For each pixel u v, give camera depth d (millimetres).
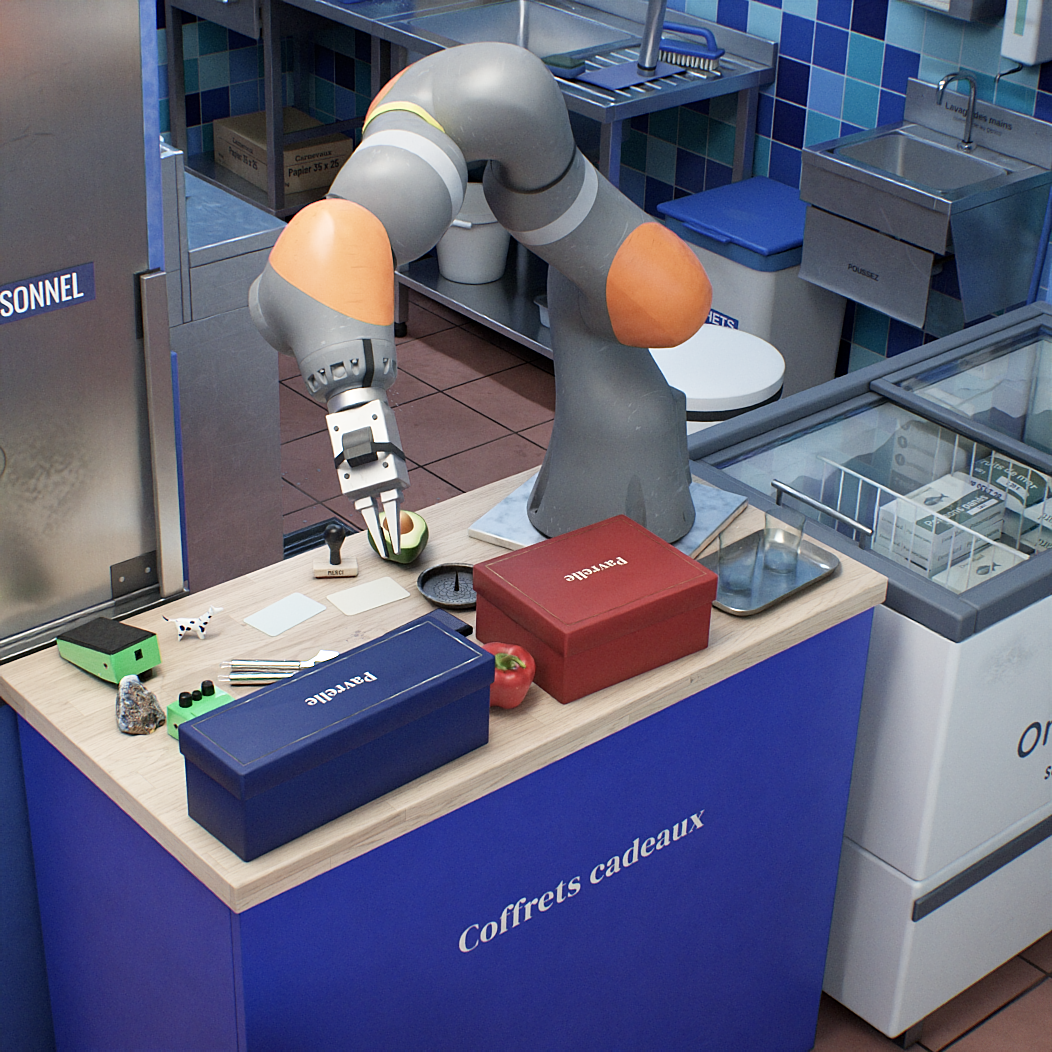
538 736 2499
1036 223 4489
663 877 2796
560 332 2823
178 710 2451
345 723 2294
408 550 2797
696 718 2700
